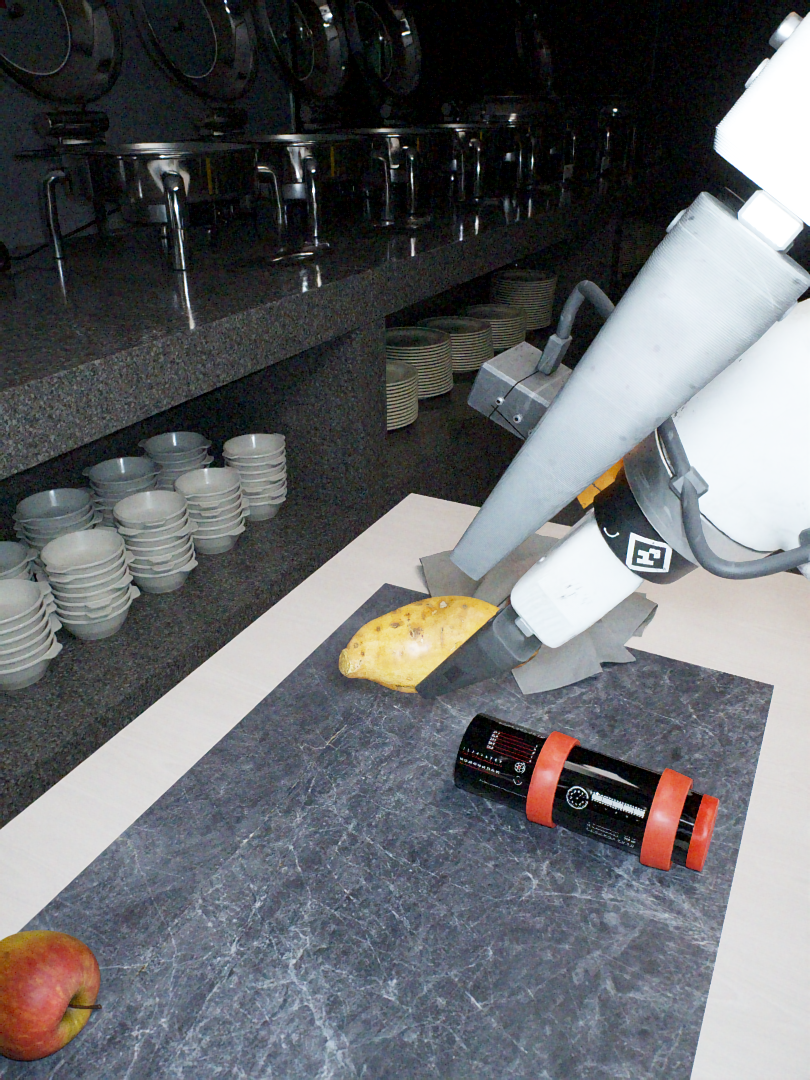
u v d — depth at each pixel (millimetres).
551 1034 468
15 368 1092
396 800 624
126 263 1779
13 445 1036
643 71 5863
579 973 500
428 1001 486
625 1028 471
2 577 1410
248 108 4007
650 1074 448
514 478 177
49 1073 451
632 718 705
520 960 508
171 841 591
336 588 895
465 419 2419
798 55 133
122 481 1648
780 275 134
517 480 177
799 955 511
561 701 725
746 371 308
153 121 3515
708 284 138
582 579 372
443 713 712
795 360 294
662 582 377
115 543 1451
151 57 3436
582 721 702
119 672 1364
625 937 522
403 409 2305
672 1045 462
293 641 809
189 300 1451
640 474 346
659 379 150
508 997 487
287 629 827
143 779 646
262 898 549
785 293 136
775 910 539
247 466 1771
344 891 553
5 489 1570
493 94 6392
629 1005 483
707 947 515
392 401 2275
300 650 795
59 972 443
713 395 320
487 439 2472
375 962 508
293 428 1886
